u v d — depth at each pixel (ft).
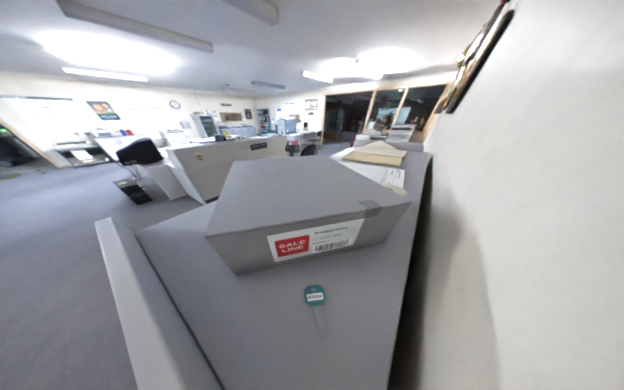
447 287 0.492
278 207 0.551
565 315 0.218
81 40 6.408
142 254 0.709
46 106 11.895
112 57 8.193
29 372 2.620
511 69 1.020
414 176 1.628
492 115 0.911
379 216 0.596
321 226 0.537
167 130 17.515
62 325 3.210
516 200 0.409
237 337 0.457
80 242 5.349
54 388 2.462
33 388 2.464
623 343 0.167
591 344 0.186
